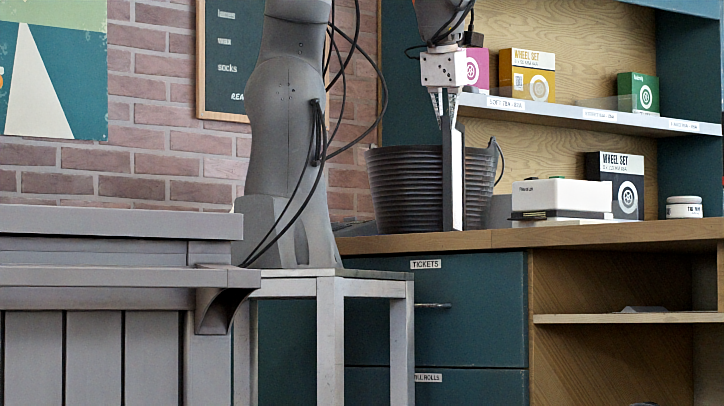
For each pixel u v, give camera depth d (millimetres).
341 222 5126
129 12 4648
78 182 4512
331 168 5111
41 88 4442
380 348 4145
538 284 3881
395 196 4485
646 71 6111
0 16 4371
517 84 5531
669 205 5918
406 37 5174
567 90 5818
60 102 4479
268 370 4403
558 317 3817
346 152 5155
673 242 3644
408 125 5154
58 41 4484
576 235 3729
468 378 3957
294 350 4342
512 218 4158
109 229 2375
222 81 4821
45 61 4454
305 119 3788
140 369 2410
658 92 6038
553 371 3902
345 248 4193
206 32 4791
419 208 4460
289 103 3776
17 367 2321
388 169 4489
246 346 4068
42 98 4443
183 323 2451
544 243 3786
